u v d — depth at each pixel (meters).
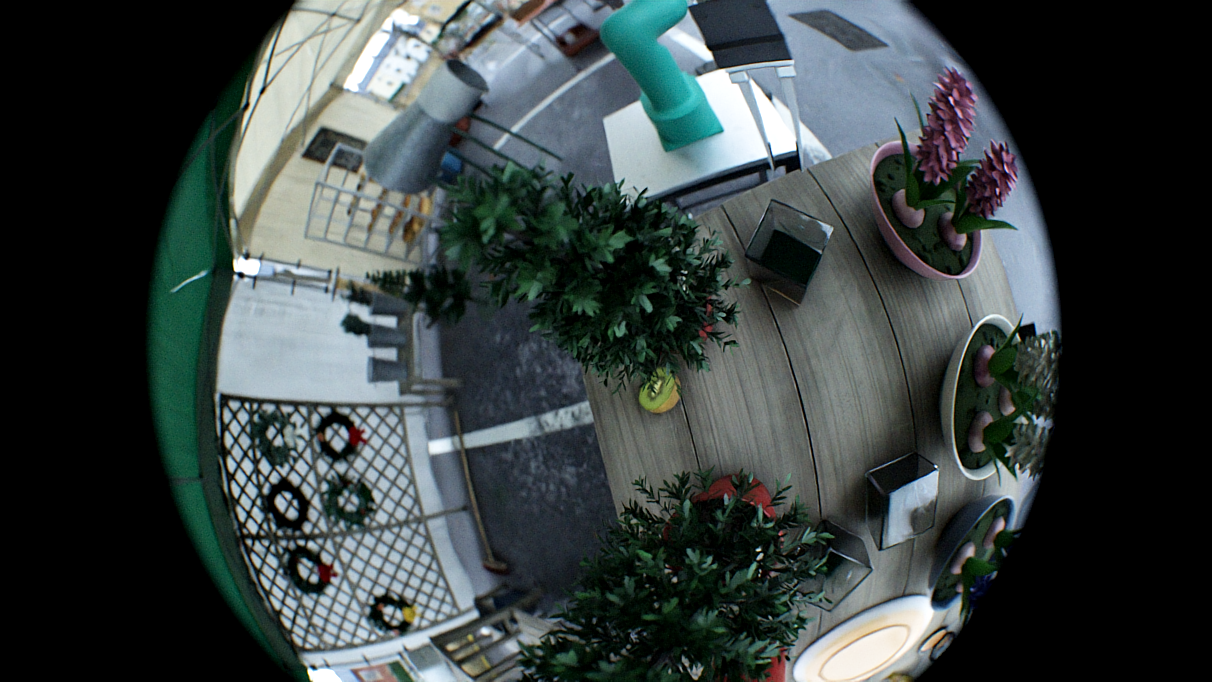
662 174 0.480
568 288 0.168
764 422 0.310
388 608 1.016
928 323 0.190
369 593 0.927
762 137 0.201
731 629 0.105
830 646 0.147
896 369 0.217
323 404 1.285
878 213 0.185
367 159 0.851
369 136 2.037
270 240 1.079
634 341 0.185
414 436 1.925
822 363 0.277
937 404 0.172
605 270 0.203
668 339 0.254
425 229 1.995
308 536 0.796
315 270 1.457
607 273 0.206
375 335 1.551
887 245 0.213
